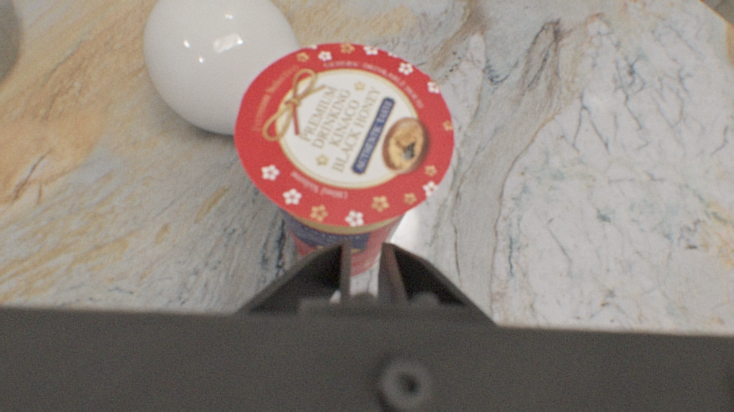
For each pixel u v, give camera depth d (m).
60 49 0.256
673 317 0.233
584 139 0.278
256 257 0.218
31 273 0.202
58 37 0.260
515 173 0.260
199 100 0.192
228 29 0.182
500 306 0.224
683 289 0.241
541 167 0.265
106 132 0.237
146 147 0.236
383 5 0.307
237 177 0.236
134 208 0.221
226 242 0.220
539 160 0.267
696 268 0.248
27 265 0.203
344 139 0.126
